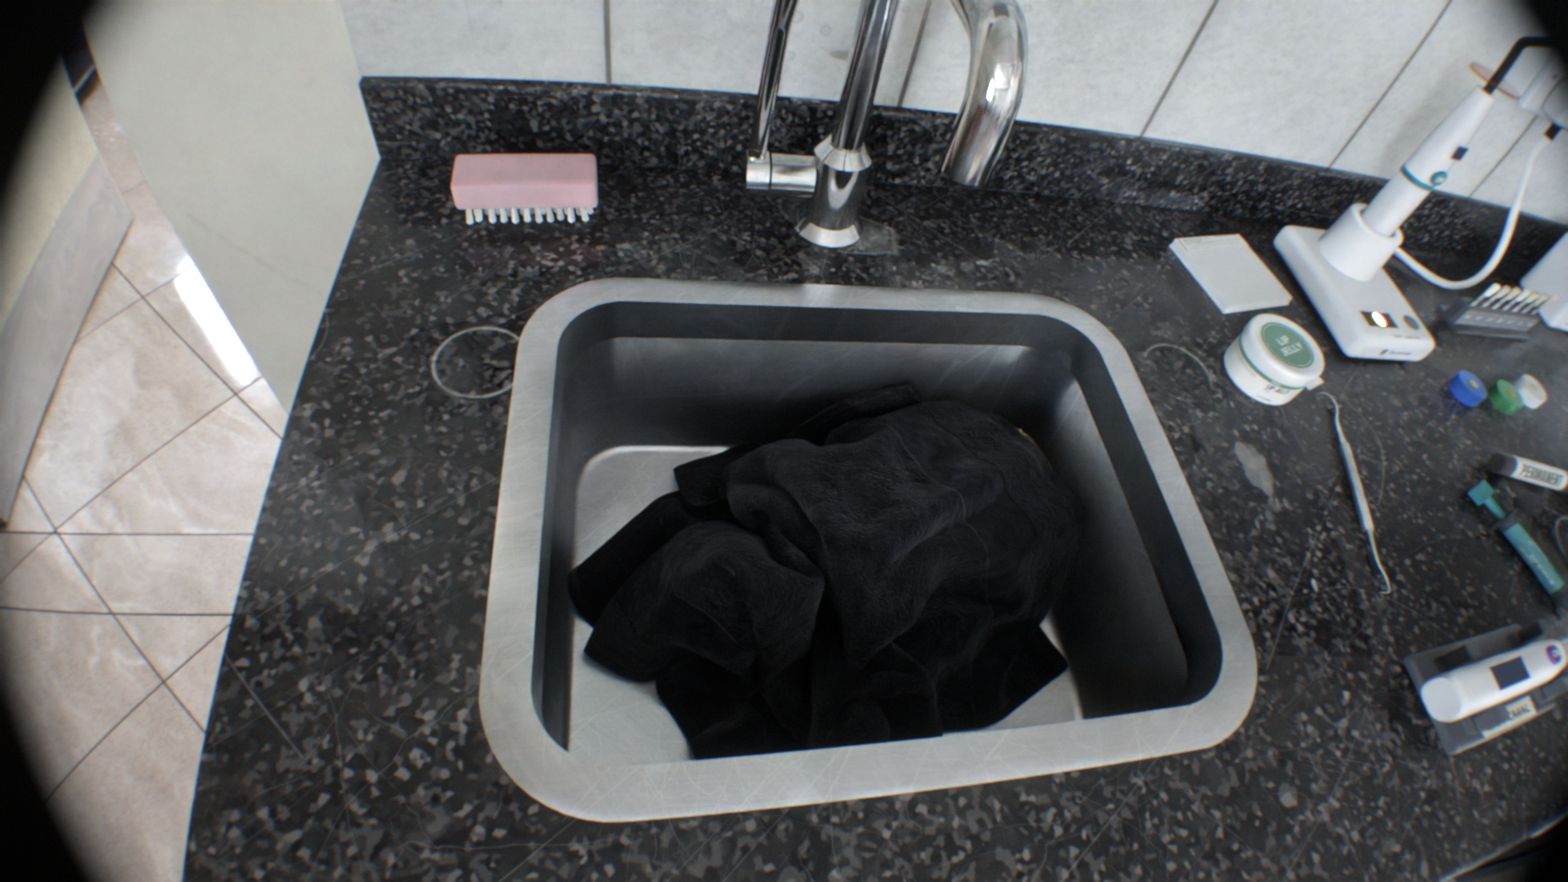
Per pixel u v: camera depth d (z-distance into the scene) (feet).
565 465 1.625
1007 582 1.591
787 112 1.622
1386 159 1.934
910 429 1.692
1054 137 1.757
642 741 1.515
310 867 0.834
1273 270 1.928
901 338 1.650
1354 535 1.437
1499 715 1.121
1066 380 1.758
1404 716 1.215
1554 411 1.856
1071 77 1.652
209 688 3.387
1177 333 1.693
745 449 1.882
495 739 0.964
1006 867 0.983
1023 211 1.859
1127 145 1.797
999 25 0.796
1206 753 1.122
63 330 4.166
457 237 1.477
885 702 1.565
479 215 1.496
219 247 1.746
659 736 1.527
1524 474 1.607
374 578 1.059
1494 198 2.092
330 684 0.964
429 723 0.962
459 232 1.486
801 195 1.556
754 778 0.995
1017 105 0.835
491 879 0.871
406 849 0.870
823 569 1.564
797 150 1.709
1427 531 1.483
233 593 3.676
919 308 1.581
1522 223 2.159
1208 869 1.018
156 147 1.479
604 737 1.507
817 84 1.604
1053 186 1.886
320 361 1.254
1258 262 1.887
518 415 1.258
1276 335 1.582
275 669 0.959
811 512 1.505
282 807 0.865
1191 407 1.560
